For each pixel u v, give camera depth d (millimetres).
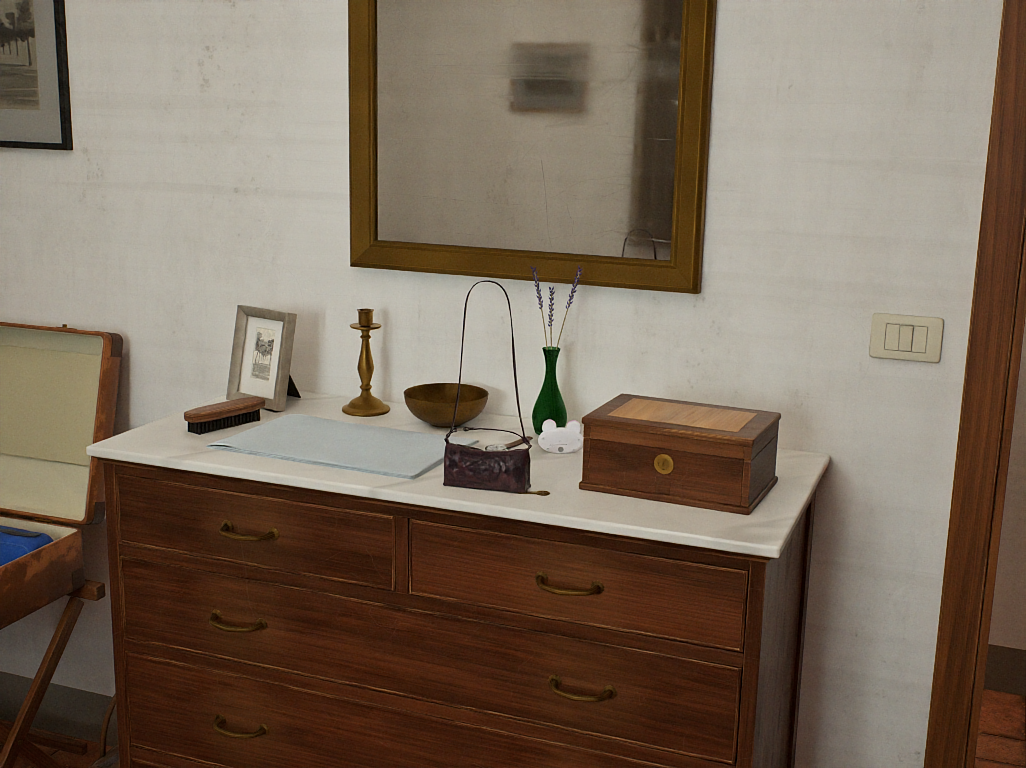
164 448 2197
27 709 2590
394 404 2535
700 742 1915
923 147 2101
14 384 2804
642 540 1873
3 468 2813
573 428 2211
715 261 2265
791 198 2195
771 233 2219
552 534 1931
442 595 2026
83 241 2758
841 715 2354
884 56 2094
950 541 2199
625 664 1933
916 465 2211
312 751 2184
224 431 2312
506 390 2465
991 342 2108
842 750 2367
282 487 2086
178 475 2165
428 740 2092
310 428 2324
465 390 2456
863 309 2189
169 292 2703
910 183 2119
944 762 2283
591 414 2013
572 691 1976
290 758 2204
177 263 2681
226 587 2179
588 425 2000
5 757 2545
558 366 2416
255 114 2541
